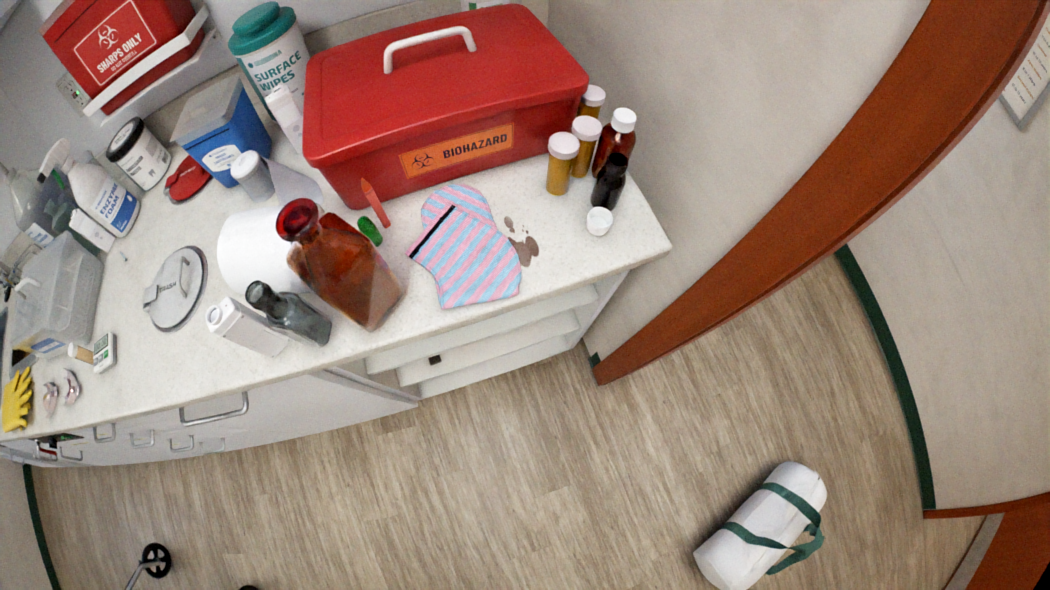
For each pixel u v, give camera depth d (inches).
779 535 30.04
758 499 35.61
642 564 37.26
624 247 18.28
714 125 15.76
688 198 19.93
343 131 15.11
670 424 46.14
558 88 16.19
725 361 49.90
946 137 4.92
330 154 14.50
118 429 17.14
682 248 22.11
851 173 8.86
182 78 19.01
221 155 17.43
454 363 36.68
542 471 43.77
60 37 6.86
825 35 8.06
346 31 22.94
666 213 22.72
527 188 19.83
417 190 19.61
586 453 44.77
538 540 39.48
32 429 9.90
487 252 17.81
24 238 15.69
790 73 10.33
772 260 14.03
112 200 16.50
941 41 3.75
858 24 6.58
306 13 20.43
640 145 23.01
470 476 43.39
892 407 43.45
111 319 15.68
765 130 12.77
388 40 18.59
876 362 47.88
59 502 25.81
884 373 46.71
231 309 11.64
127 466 37.07
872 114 7.25
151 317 15.92
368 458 43.90
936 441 32.67
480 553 38.58
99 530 27.70
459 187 19.71
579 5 22.96
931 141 5.42
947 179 29.07
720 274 18.12
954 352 30.84
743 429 45.11
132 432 18.84
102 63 10.91
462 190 19.62
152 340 15.36
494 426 46.45
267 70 18.12
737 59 12.61
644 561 37.45
